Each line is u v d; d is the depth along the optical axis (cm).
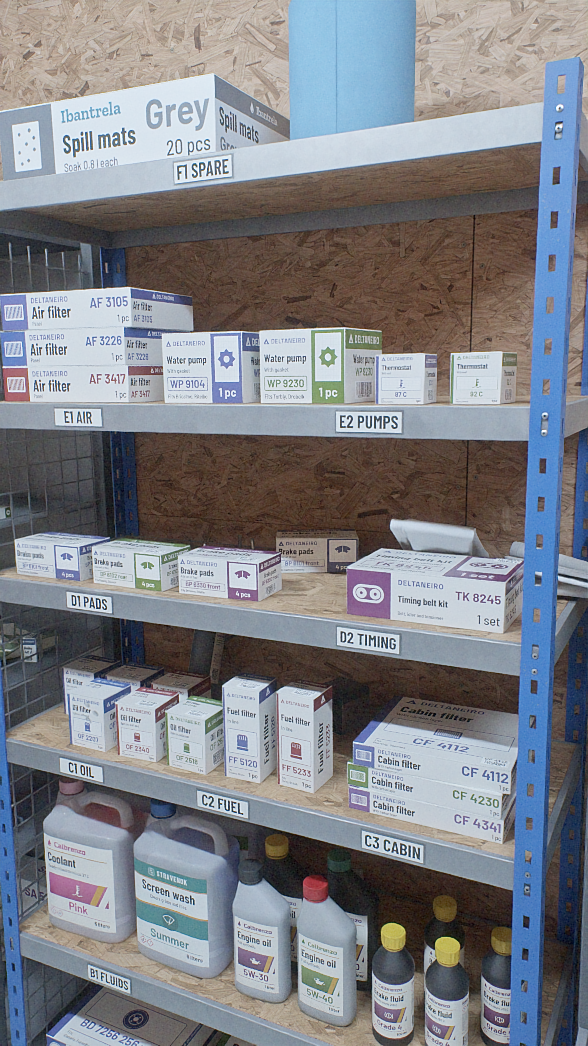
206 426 130.7
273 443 176.4
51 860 168.7
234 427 128.5
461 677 166.7
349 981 143.5
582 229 143.5
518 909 120.9
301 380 127.4
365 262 161.1
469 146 106.7
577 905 160.7
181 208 157.9
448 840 125.8
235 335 130.2
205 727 145.5
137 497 194.5
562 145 101.7
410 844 127.0
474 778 125.5
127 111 132.9
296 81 125.5
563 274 104.0
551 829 128.7
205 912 153.8
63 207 156.2
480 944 165.0
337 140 114.0
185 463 187.0
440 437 114.5
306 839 189.6
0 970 175.5
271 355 129.1
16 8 186.3
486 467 157.5
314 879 145.9
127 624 199.7
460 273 153.6
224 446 181.8
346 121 121.8
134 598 142.7
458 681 167.1
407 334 159.8
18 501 202.6
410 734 135.3
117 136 134.4
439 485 162.0
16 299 147.9
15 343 150.0
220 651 181.1
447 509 162.1
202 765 146.8
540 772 116.0
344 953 142.2
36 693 218.3
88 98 135.5
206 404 131.5
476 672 165.1
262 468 178.6
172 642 197.1
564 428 110.4
